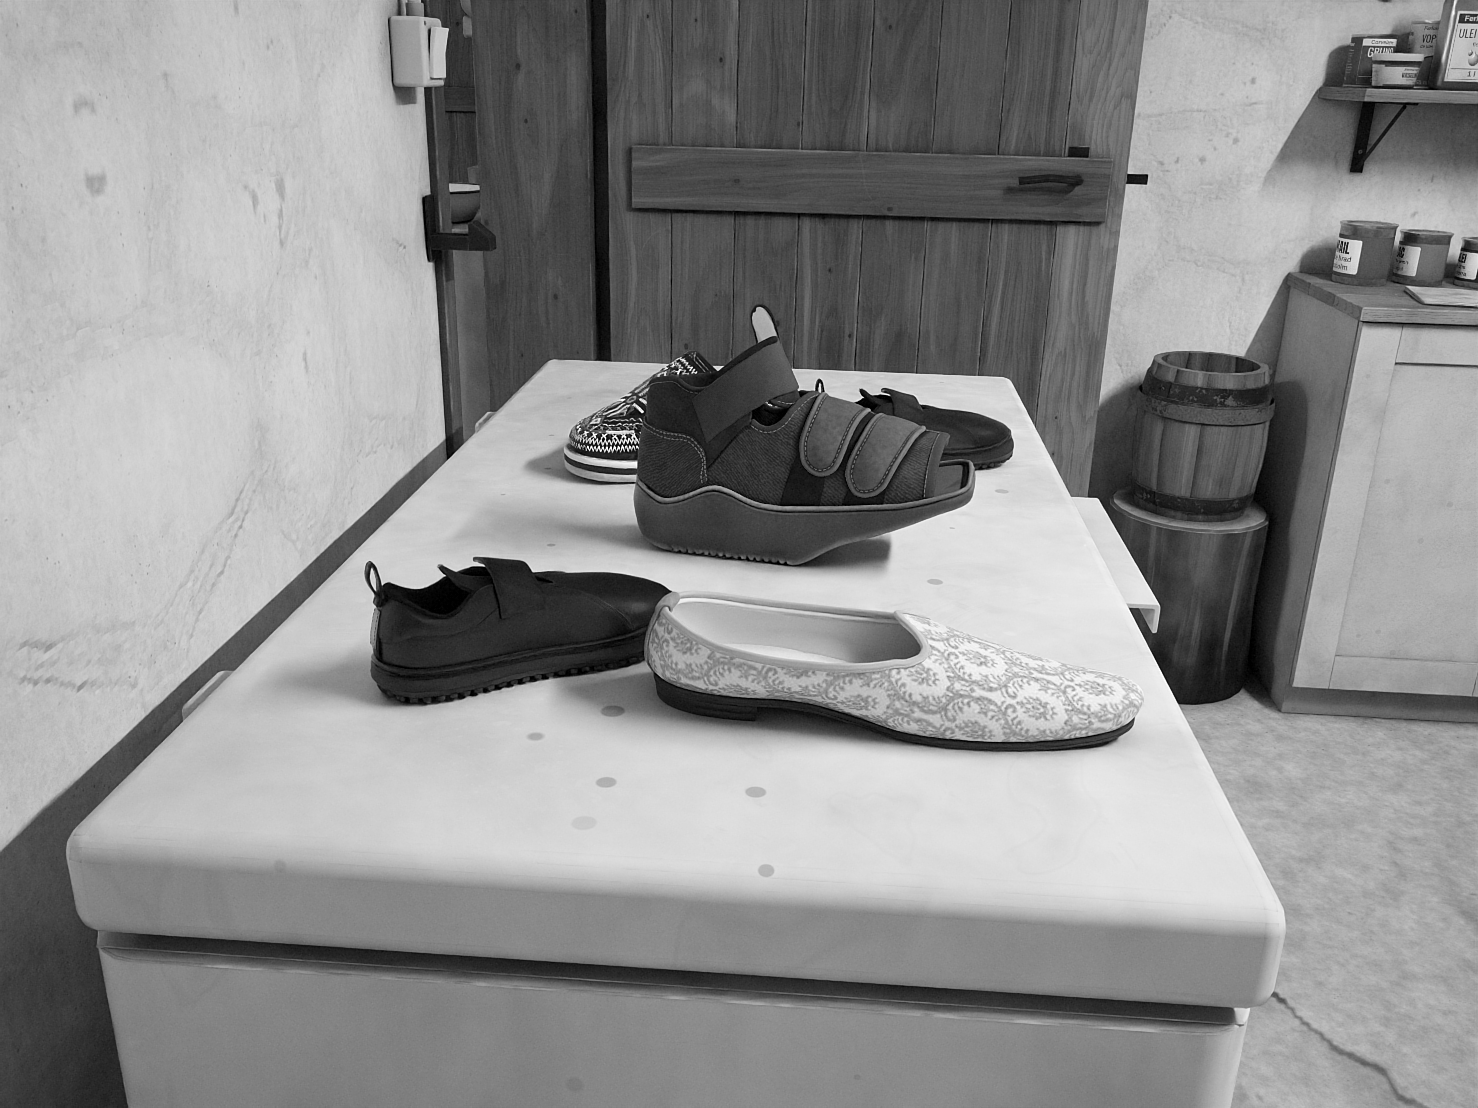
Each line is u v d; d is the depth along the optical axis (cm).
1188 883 61.0
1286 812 228.4
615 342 269.1
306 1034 65.6
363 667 80.4
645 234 260.9
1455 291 240.6
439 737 72.3
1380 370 232.9
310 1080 66.6
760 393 95.0
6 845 82.8
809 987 63.8
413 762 69.7
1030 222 255.9
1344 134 257.4
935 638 73.4
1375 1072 169.2
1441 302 230.2
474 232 160.0
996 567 99.0
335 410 133.5
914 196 253.7
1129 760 71.7
